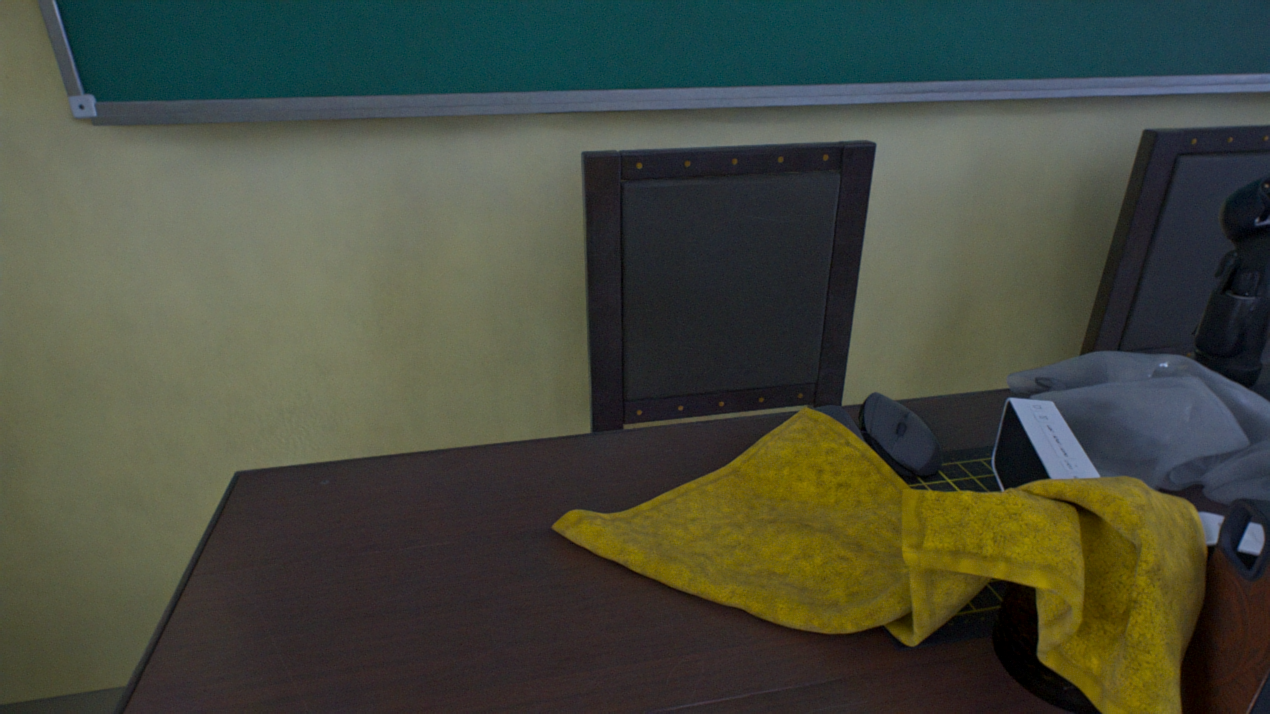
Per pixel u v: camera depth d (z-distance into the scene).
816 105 1.339
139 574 1.467
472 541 0.615
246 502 0.666
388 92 1.174
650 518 0.633
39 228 1.174
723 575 0.559
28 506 1.363
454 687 0.482
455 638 0.520
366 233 1.277
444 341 1.388
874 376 1.619
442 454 0.737
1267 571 0.394
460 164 1.259
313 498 0.671
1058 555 0.399
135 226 1.200
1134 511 0.405
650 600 0.553
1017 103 1.414
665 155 1.176
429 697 0.475
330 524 0.637
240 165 1.193
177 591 0.564
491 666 0.498
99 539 1.419
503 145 1.260
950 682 0.484
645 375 1.328
